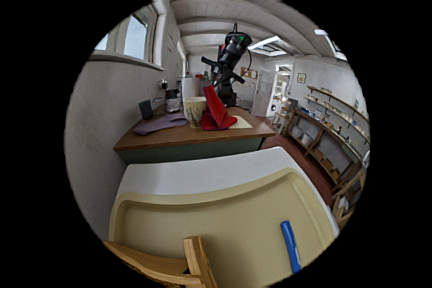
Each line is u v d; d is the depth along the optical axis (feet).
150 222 0.241
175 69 3.231
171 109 1.238
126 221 0.172
